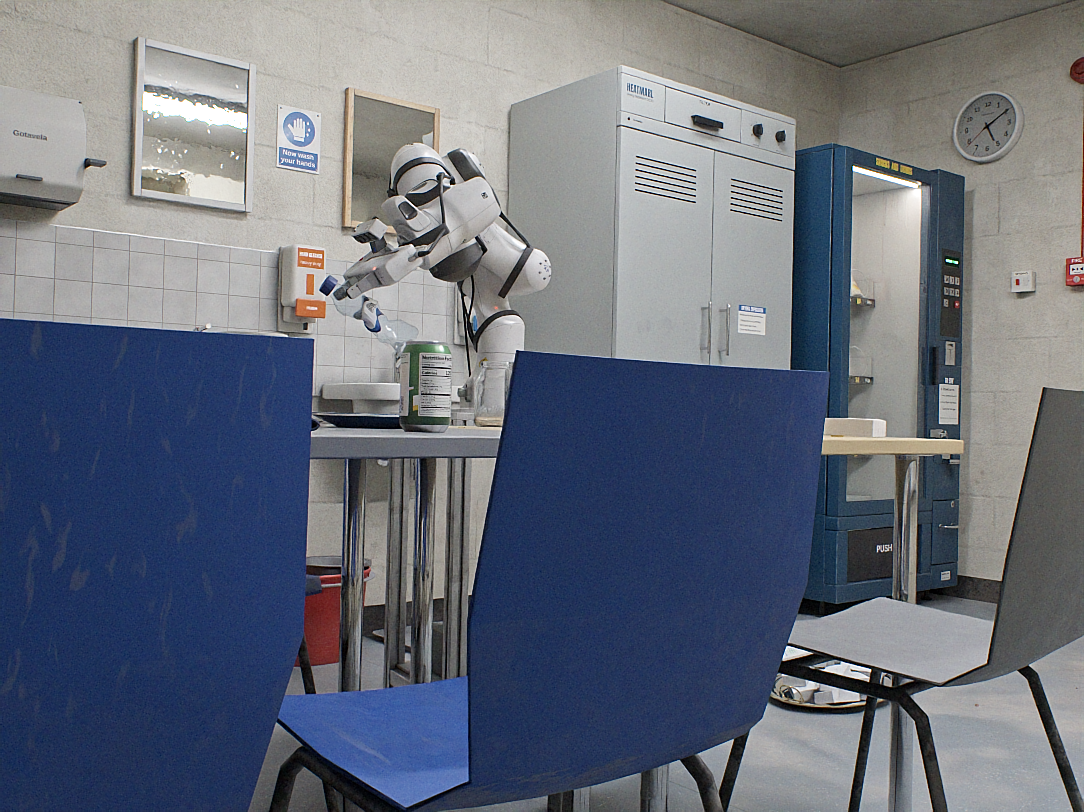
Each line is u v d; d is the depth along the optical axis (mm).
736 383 878
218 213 3213
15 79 2857
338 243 3468
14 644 587
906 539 1836
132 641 631
